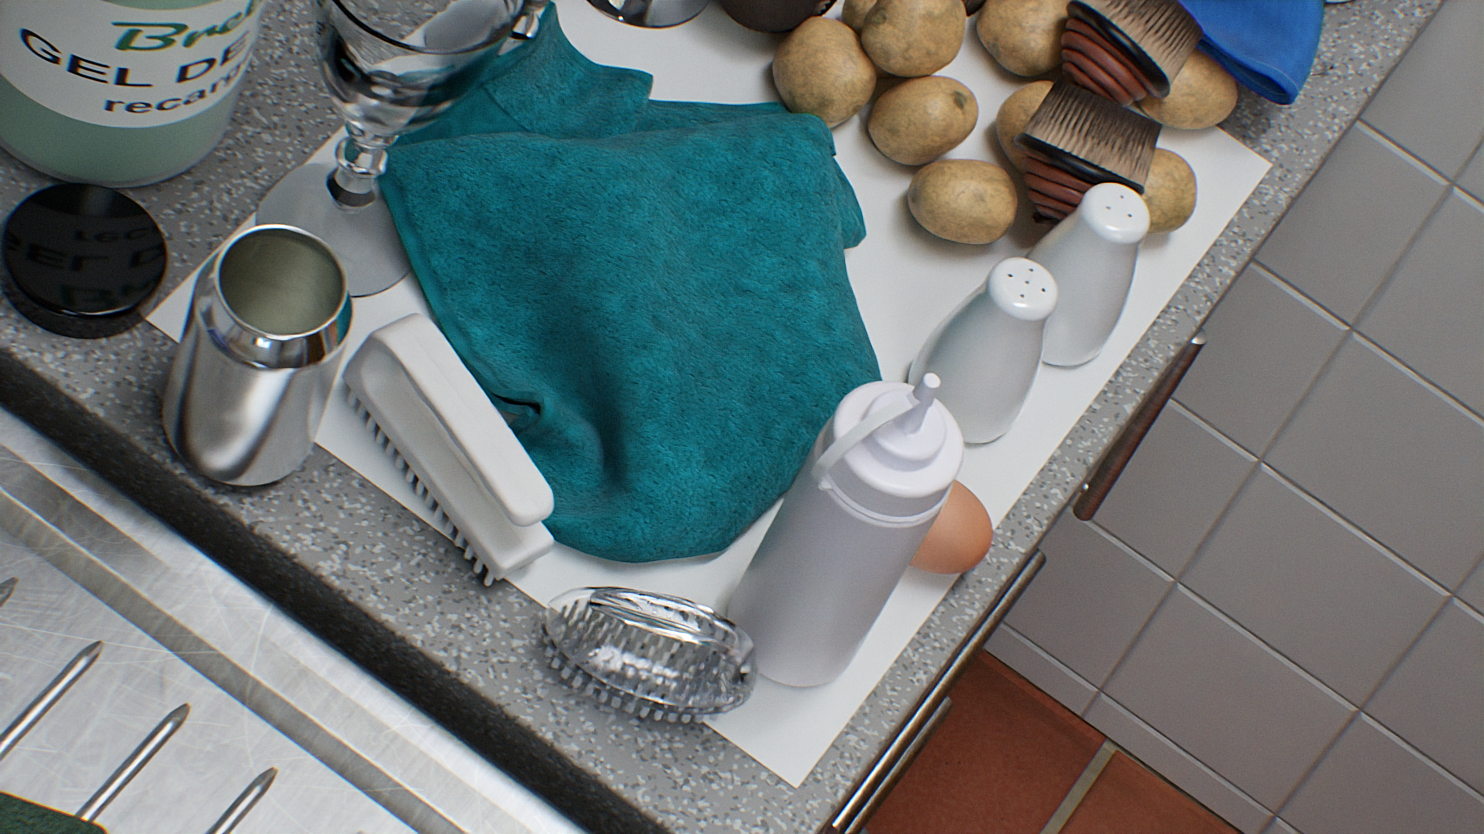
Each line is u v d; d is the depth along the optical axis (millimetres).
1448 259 2387
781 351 1745
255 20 1701
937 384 1558
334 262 1614
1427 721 2659
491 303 1751
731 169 1774
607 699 1668
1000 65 1936
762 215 1775
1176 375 2001
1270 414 2553
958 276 1852
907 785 2784
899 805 2773
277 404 1616
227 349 1592
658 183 1756
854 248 1844
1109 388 1841
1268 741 2760
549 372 1741
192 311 1606
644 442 1696
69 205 1711
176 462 1673
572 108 1824
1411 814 2727
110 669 1628
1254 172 1944
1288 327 2495
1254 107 1969
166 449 1676
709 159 1773
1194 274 1896
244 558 1685
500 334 1747
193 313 1604
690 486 1698
